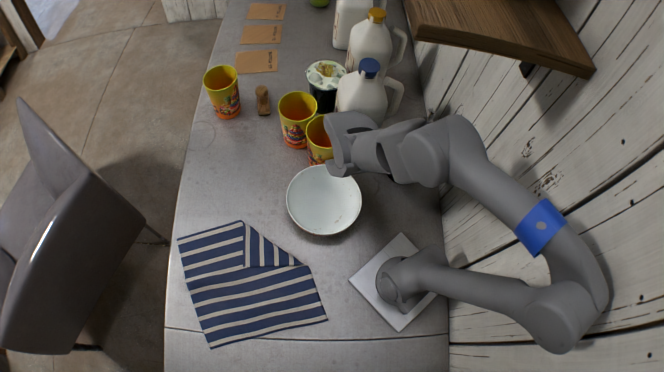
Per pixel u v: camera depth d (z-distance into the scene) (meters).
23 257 0.664
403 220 0.758
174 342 0.609
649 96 0.199
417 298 0.649
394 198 0.778
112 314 1.266
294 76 0.901
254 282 0.679
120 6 2.125
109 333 1.226
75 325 0.906
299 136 0.755
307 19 1.006
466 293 0.404
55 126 1.638
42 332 0.722
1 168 1.480
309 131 0.718
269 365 0.611
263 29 0.973
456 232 0.683
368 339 0.649
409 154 0.369
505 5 0.292
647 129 0.207
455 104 0.701
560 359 0.304
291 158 0.800
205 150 0.793
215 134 0.812
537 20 0.290
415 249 0.719
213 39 1.962
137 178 1.550
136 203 1.497
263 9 1.016
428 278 0.506
